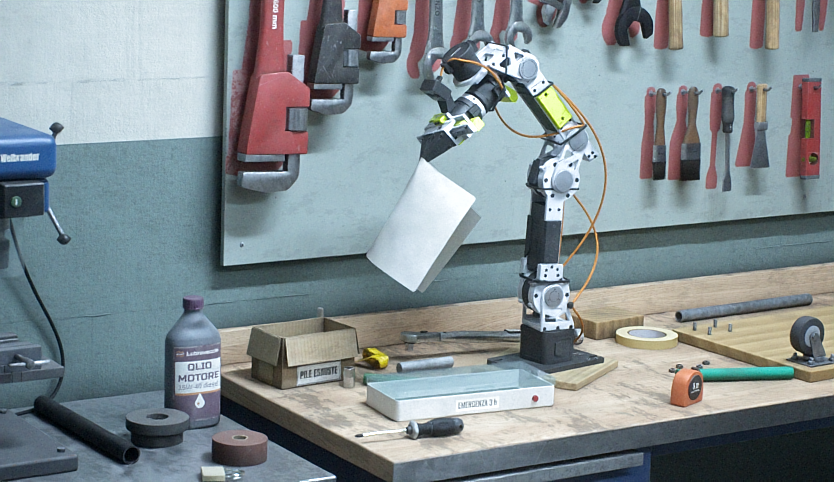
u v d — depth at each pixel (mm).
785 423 3951
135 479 3449
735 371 4064
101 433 3599
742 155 4678
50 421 3764
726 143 4583
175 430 3625
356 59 3999
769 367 4088
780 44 4679
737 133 4658
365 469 3547
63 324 3878
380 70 4113
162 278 3974
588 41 4382
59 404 3759
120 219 3903
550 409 3821
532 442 3621
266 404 3832
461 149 4255
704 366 4179
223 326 4068
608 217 4500
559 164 3975
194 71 3929
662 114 4471
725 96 4561
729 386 4032
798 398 3964
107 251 3900
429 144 3847
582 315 4411
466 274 4366
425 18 4147
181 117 3932
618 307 4567
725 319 4601
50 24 3753
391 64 4125
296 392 3872
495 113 4285
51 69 3770
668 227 4647
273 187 3952
